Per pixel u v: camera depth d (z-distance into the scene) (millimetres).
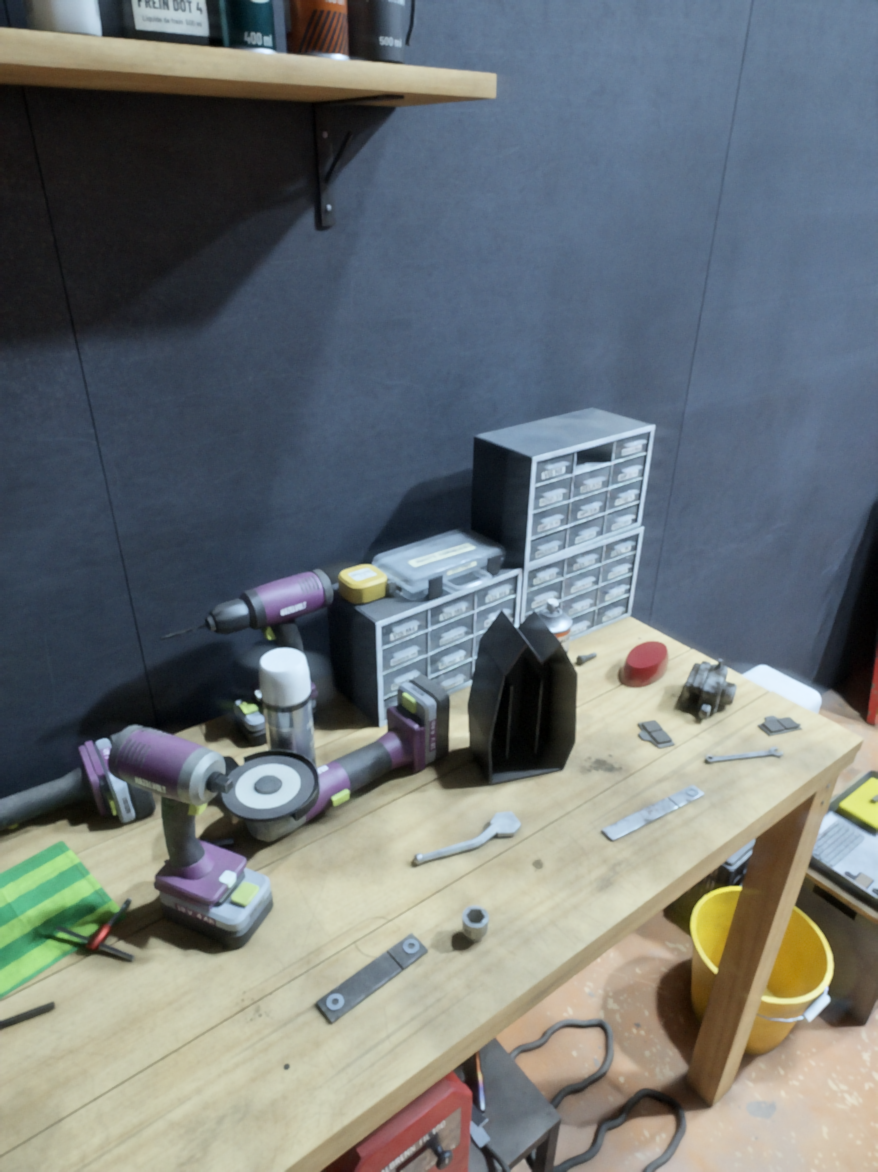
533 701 1103
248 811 937
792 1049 1739
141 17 709
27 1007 804
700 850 996
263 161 968
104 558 1048
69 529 1005
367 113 1022
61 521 995
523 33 1111
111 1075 745
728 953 1452
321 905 918
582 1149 1559
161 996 816
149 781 791
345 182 1042
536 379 1395
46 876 950
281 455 1147
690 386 1676
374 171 1060
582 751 1164
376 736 1191
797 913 1765
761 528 2119
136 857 979
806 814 1221
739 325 1694
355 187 1053
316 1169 710
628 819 1037
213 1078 743
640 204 1378
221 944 871
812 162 1621
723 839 1013
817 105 1559
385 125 1043
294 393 1120
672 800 1069
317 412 1155
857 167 1723
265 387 1090
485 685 1063
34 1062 755
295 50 793
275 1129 704
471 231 1190
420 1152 1046
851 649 2915
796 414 1990
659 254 1457
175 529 1093
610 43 1206
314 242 1049
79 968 843
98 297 918
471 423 1344
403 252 1135
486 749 1072
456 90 870
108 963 849
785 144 1547
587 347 1440
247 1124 707
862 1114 1621
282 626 1128
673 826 1032
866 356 2089
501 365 1333
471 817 1044
